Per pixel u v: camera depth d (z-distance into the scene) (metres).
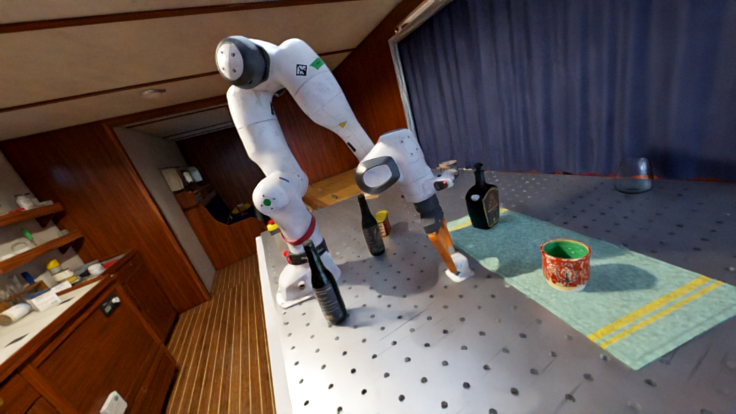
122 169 2.309
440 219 0.624
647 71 0.793
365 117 2.677
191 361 1.968
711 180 1.636
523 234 0.759
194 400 1.615
